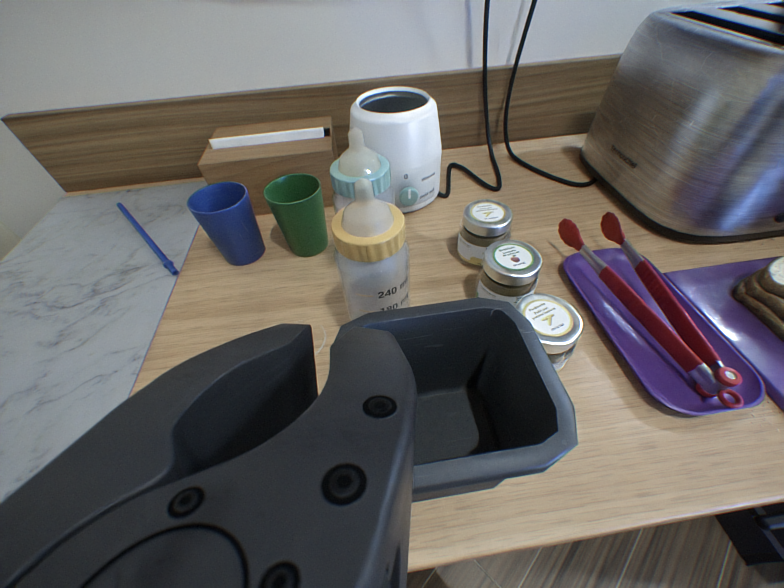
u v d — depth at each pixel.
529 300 0.283
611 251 0.395
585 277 0.380
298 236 0.400
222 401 0.090
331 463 0.064
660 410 0.281
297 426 0.072
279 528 0.053
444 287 0.385
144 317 0.373
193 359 0.097
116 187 0.574
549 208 0.476
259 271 0.417
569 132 0.618
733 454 0.256
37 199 0.590
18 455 0.279
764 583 0.720
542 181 0.524
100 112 0.491
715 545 0.765
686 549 0.763
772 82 0.296
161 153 0.545
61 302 0.394
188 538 0.051
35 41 0.438
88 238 0.476
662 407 0.283
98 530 0.052
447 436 0.271
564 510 0.238
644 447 0.263
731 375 0.263
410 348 0.244
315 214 0.388
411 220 0.473
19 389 0.320
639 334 0.327
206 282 0.409
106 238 0.474
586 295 0.361
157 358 0.339
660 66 0.382
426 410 0.286
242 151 0.451
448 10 0.475
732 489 0.241
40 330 0.367
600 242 0.423
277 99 0.511
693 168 0.364
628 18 0.513
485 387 0.280
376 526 0.053
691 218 0.388
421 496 0.226
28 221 0.617
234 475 0.061
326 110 0.532
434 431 0.274
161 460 0.064
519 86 0.546
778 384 0.281
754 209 0.369
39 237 0.483
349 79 0.521
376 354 0.106
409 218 0.476
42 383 0.323
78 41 0.444
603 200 0.483
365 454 0.066
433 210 0.486
